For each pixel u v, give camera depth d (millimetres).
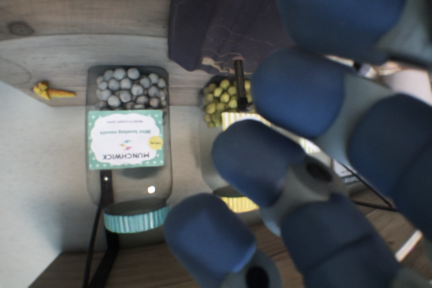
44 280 192
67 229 298
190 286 222
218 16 115
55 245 285
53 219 290
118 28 134
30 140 285
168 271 257
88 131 175
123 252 312
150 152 193
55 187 298
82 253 293
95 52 162
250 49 152
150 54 182
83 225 311
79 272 232
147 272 253
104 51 163
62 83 214
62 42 134
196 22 117
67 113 317
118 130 184
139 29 141
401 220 315
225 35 134
